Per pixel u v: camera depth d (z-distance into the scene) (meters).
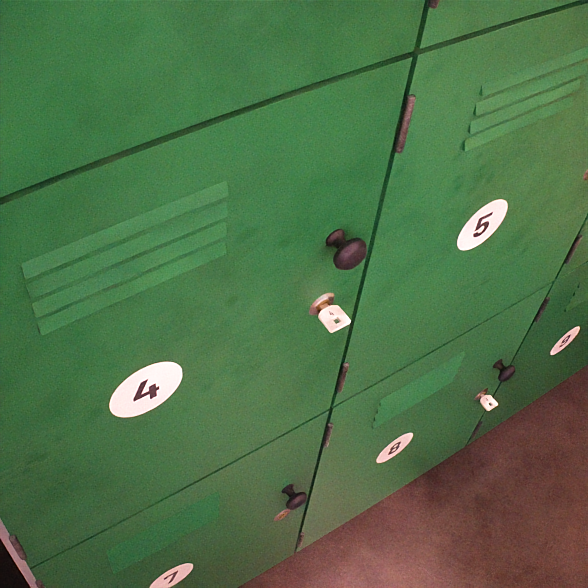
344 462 1.223
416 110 0.666
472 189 0.827
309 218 0.689
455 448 1.579
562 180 0.950
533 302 1.213
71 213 0.520
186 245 0.613
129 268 0.593
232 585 1.368
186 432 0.841
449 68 0.650
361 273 0.815
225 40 0.491
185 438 0.849
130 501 0.883
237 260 0.671
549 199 0.967
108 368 0.672
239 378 0.823
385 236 0.790
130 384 0.709
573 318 1.419
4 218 0.487
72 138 0.475
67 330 0.604
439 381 1.203
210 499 1.008
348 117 0.620
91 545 0.908
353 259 0.716
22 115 0.441
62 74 0.438
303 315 0.807
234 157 0.576
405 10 0.567
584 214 1.078
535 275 1.131
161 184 0.552
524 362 1.427
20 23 0.398
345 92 0.596
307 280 0.762
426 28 0.596
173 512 0.976
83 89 0.454
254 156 0.588
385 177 0.722
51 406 0.662
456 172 0.782
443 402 1.302
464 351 1.180
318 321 0.835
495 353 1.281
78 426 0.709
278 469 1.078
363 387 1.043
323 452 1.134
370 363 0.998
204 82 0.507
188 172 0.559
